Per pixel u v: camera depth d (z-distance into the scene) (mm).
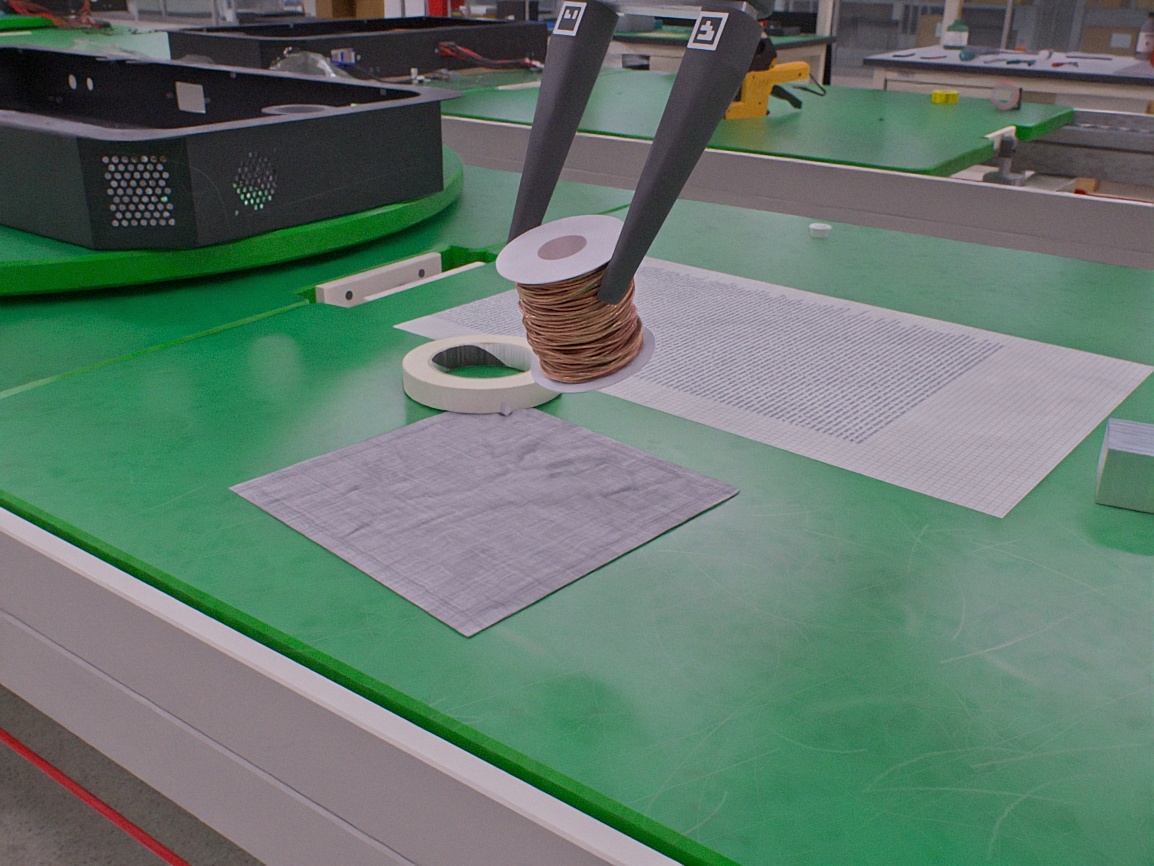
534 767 427
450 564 561
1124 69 3287
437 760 436
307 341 876
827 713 457
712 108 478
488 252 1143
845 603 535
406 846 465
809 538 594
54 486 637
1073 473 673
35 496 625
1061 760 433
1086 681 480
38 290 939
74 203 950
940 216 1600
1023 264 1128
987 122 2086
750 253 1153
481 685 471
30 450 681
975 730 449
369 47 2531
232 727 521
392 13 12923
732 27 468
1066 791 417
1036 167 2340
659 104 2258
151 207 1112
